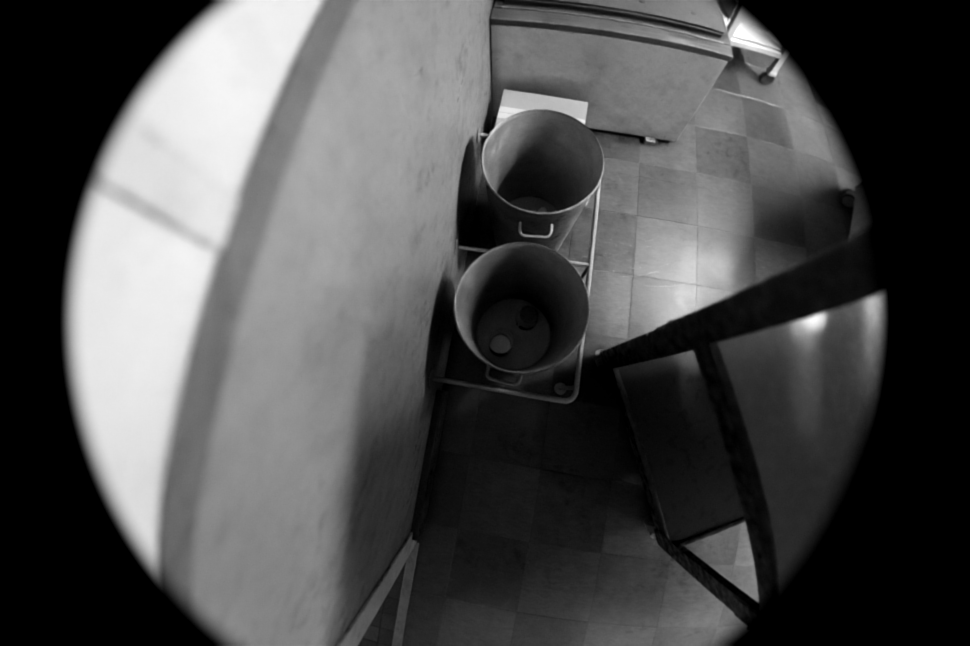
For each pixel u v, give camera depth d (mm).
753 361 505
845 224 1212
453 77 690
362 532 567
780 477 468
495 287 1067
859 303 507
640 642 987
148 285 163
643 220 1263
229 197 205
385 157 437
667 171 1296
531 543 1077
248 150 215
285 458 316
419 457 975
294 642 354
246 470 261
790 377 495
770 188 1260
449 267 982
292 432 324
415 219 605
